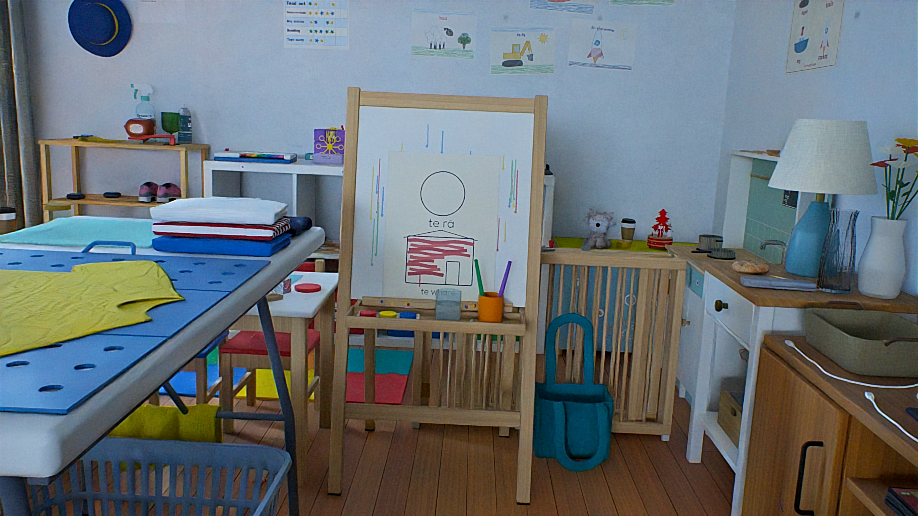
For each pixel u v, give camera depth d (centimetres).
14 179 356.4
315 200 366.3
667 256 249.8
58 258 133.0
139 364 84.4
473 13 349.1
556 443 224.1
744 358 252.0
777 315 185.6
